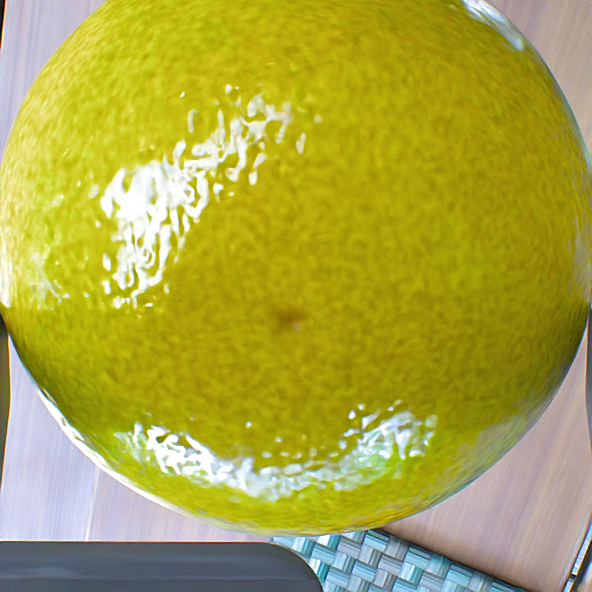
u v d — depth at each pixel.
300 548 0.455
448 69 0.172
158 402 0.172
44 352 0.180
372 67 0.169
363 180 0.165
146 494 0.189
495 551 0.440
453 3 0.181
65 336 0.176
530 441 0.418
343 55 0.169
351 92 0.167
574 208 0.180
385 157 0.166
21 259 0.179
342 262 0.164
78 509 0.895
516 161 0.173
